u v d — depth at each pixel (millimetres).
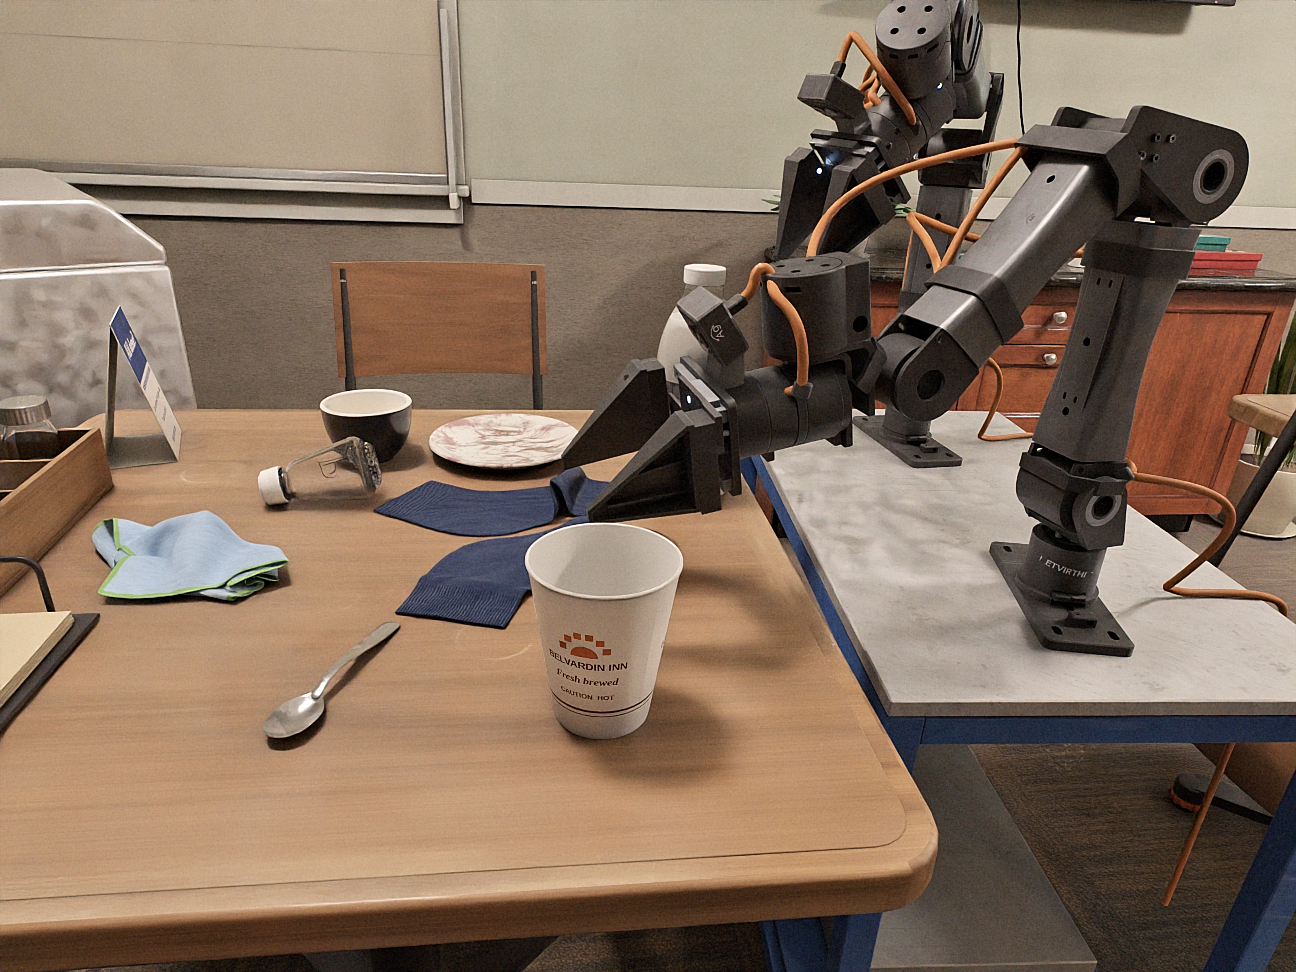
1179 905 1312
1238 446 2392
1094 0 2215
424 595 643
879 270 2051
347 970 1081
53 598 623
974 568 840
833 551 863
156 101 2039
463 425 973
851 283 568
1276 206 2504
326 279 2288
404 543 726
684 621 629
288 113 2081
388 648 581
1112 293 657
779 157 2289
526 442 956
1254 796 1010
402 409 866
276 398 2407
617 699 488
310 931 393
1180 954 1232
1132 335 656
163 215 2178
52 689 526
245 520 755
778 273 564
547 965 1176
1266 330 2253
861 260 567
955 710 644
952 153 665
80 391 1200
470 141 2187
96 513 756
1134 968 1208
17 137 2038
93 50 1982
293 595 641
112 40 1978
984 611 764
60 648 556
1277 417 1193
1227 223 2502
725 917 421
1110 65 2287
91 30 1964
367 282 1447
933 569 835
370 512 781
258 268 2257
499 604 635
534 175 2238
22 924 376
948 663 685
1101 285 667
